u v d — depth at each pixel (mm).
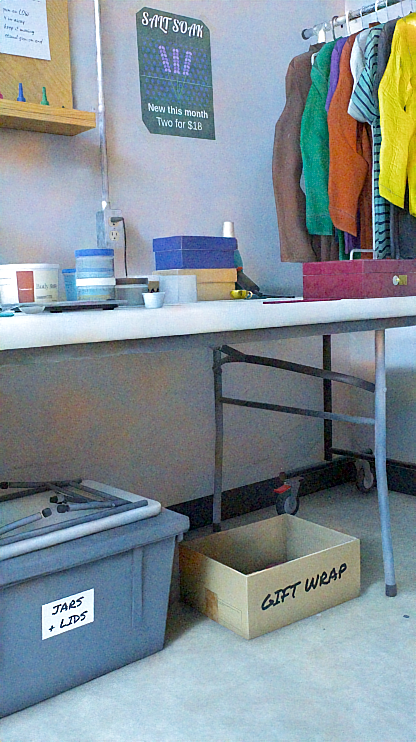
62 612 1345
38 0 1839
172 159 2160
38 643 1322
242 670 1444
